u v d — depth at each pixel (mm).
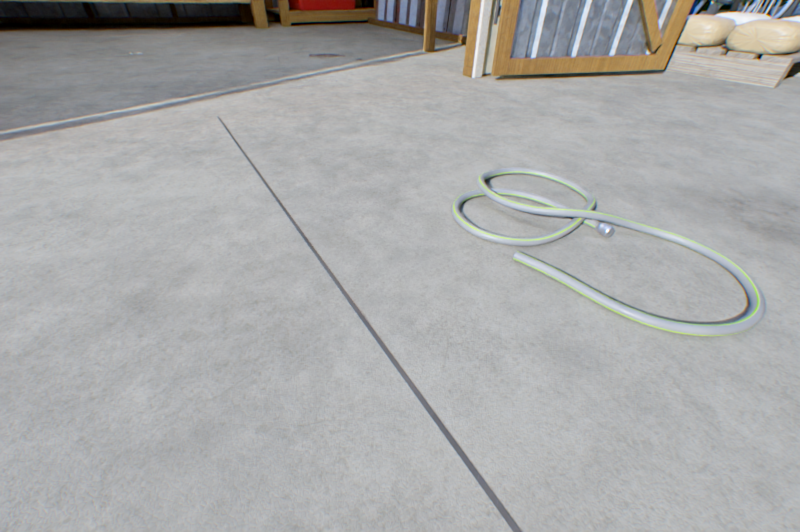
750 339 456
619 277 545
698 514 305
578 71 1632
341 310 481
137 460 329
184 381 393
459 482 320
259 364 412
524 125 1100
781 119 1198
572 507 306
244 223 641
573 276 545
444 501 308
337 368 410
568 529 294
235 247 585
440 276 539
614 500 311
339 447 341
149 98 1247
